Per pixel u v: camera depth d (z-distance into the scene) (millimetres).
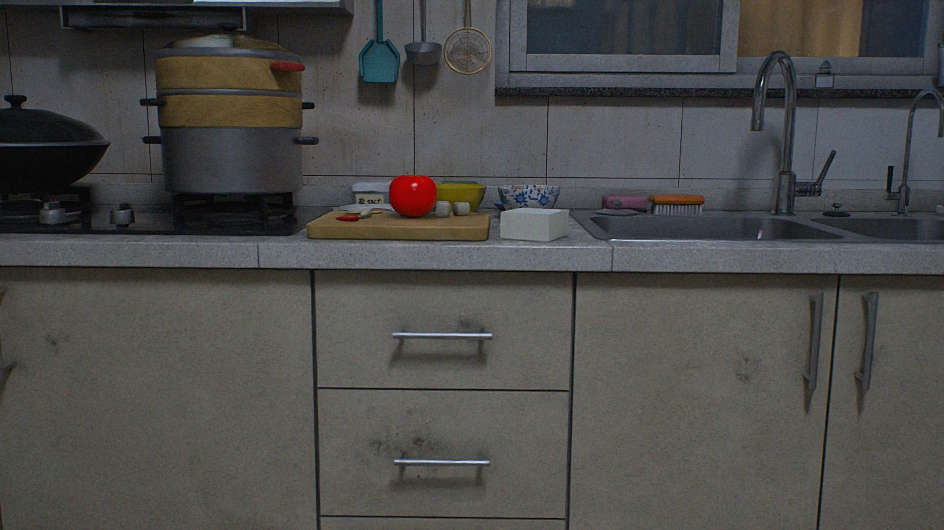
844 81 1911
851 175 1839
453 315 1315
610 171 1844
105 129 1842
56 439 1359
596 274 1300
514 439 1349
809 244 1309
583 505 1368
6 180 1470
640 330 1315
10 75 1824
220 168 1439
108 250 1279
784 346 1316
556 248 1270
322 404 1343
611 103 1818
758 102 1529
